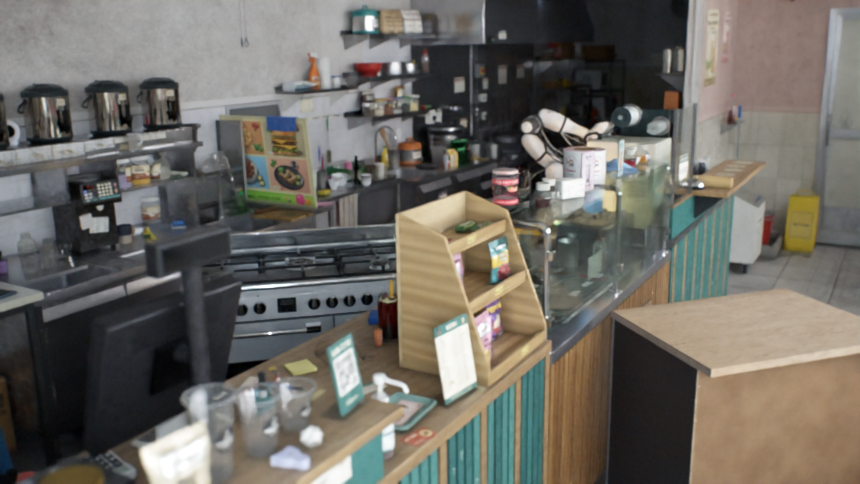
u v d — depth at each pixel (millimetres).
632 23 10552
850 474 2804
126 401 1636
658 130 4010
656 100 10600
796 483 2732
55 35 4202
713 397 2532
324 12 6079
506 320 2582
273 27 5618
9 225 4099
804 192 7038
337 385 1625
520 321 2555
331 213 5160
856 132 6822
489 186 7207
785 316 2864
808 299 3046
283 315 3226
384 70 6550
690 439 2554
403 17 6623
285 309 3221
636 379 2839
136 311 1584
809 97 6856
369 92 6555
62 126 3943
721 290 5075
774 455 2670
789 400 2635
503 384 2244
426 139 7550
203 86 5123
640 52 10577
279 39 5684
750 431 2613
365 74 6344
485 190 7216
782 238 6999
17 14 4012
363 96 6501
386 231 3839
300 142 4921
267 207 5182
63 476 1177
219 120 5204
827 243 7130
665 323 2816
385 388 2203
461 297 2180
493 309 2495
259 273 3337
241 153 5160
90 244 4152
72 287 3552
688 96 6143
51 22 4175
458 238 2260
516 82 9138
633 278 3352
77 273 4027
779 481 2705
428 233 2193
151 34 4730
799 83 6874
